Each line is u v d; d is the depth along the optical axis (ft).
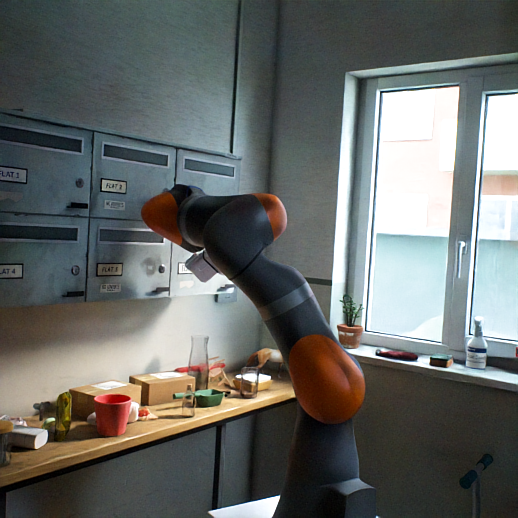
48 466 5.273
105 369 7.208
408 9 8.104
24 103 6.188
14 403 6.328
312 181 8.950
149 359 7.735
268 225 4.950
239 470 9.309
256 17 8.896
